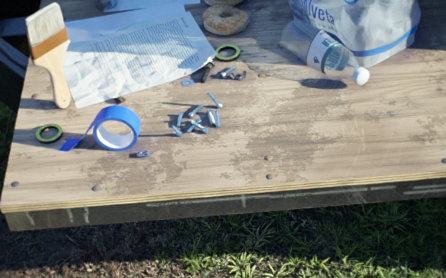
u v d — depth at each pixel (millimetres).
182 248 2424
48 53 1860
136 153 1841
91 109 1946
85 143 1874
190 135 1865
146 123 1901
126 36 2112
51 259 2455
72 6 2219
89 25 2155
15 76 2213
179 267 2397
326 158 1787
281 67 1990
